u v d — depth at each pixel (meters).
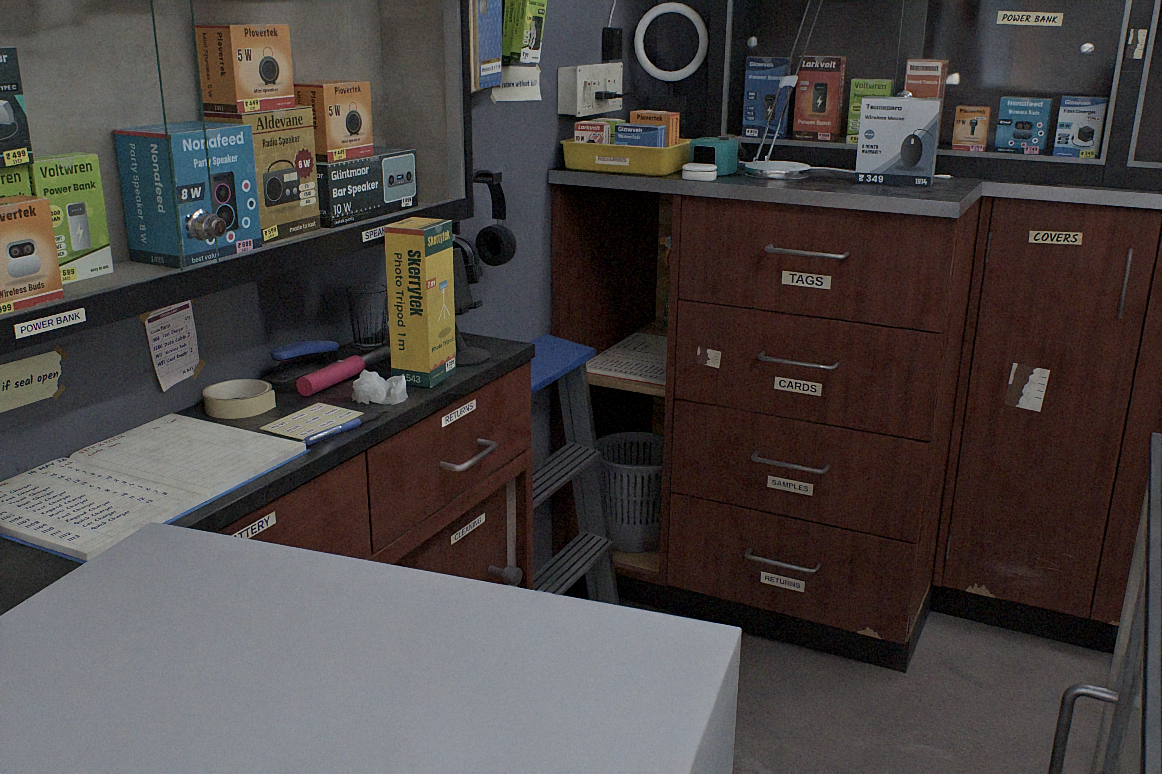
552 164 2.148
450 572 1.621
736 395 2.100
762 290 2.013
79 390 1.231
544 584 2.086
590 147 2.093
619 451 2.630
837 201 1.888
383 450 1.351
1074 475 2.116
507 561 1.781
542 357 2.097
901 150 1.954
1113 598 2.150
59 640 0.706
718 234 2.021
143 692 0.653
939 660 2.207
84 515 1.061
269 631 0.718
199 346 1.385
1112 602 2.153
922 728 1.996
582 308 2.321
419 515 1.448
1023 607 2.291
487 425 1.574
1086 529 2.135
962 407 2.177
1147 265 1.952
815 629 2.226
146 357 1.310
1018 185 1.997
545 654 0.695
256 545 0.833
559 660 0.689
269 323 1.494
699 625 0.729
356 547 1.332
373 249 1.676
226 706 0.641
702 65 2.473
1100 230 1.970
